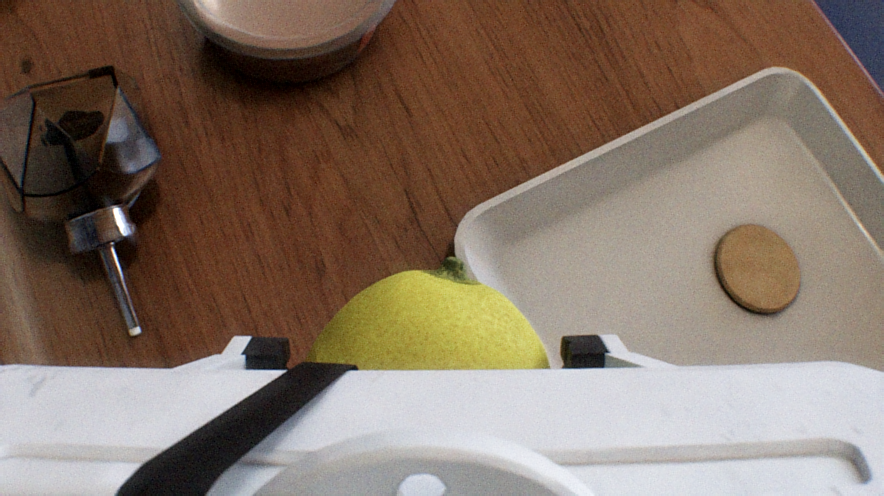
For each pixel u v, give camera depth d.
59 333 0.358
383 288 0.209
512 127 0.426
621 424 0.135
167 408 0.141
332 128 0.415
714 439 0.129
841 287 0.406
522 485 0.099
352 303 0.213
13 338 0.355
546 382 0.154
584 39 0.455
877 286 0.408
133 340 0.361
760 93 0.436
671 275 0.398
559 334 0.379
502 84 0.436
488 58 0.442
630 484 0.120
